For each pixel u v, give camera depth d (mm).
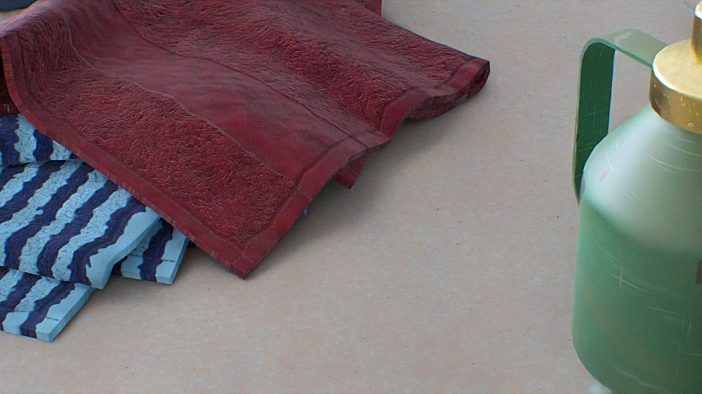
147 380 471
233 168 533
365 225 542
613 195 424
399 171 573
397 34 640
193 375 473
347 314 497
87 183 530
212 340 488
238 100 552
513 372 469
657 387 441
